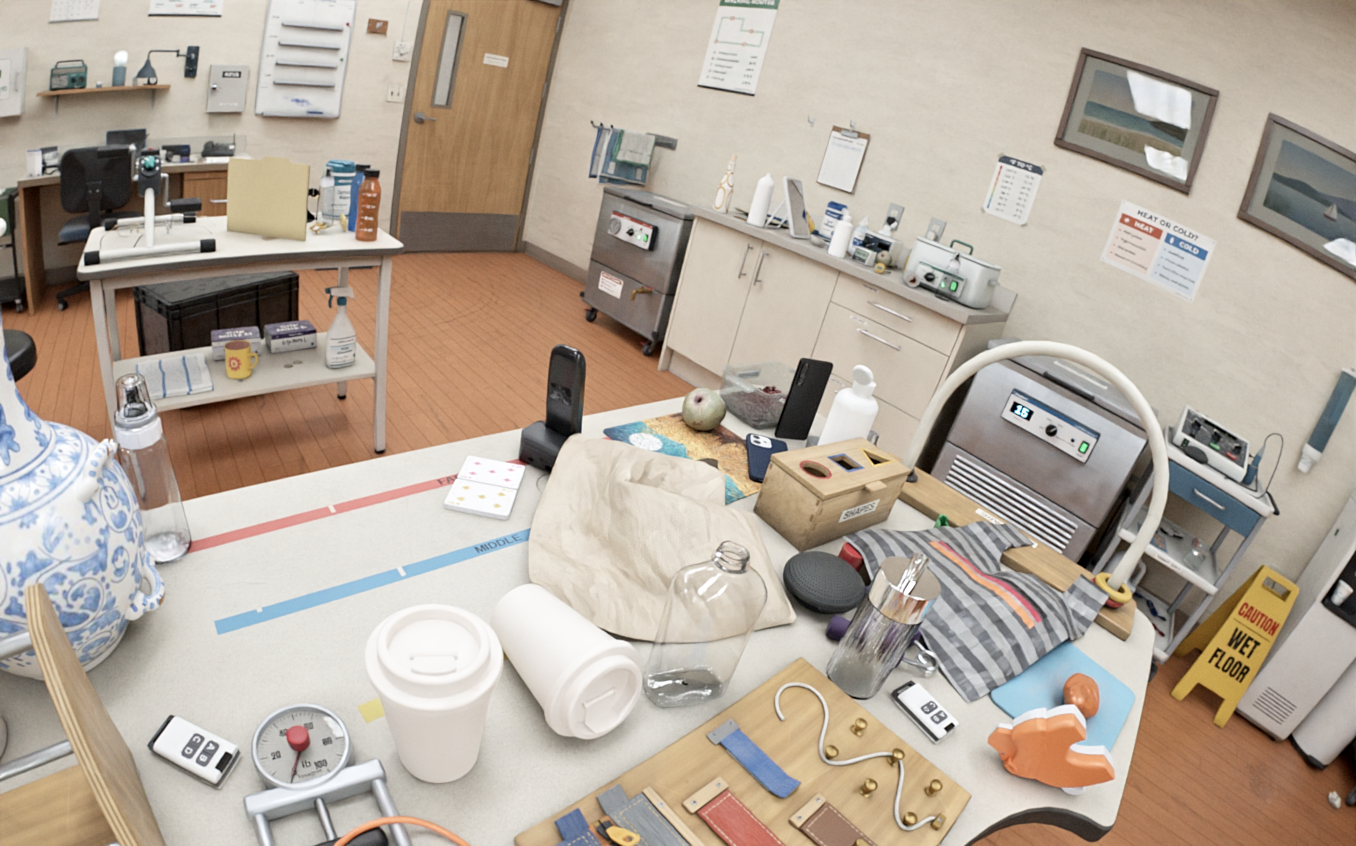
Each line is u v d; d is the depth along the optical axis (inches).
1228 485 61.58
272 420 78.06
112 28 79.12
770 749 19.34
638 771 17.50
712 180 138.08
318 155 133.33
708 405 38.84
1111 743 22.47
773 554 30.44
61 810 9.54
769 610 25.46
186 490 60.52
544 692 17.45
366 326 114.26
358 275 140.43
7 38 60.69
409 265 156.34
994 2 85.93
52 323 82.13
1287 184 61.31
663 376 127.31
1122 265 83.74
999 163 94.04
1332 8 46.29
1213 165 69.35
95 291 42.79
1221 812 51.21
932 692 24.04
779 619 25.62
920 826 17.44
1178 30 66.32
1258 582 64.06
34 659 11.01
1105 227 84.32
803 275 101.15
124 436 16.22
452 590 22.88
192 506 21.99
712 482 29.87
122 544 13.87
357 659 18.71
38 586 8.90
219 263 50.89
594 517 26.97
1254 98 61.34
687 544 25.79
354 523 24.50
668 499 26.39
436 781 15.62
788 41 116.13
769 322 107.87
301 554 21.97
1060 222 89.37
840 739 20.30
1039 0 80.49
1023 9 82.93
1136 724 24.04
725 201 111.17
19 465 10.96
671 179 146.63
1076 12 76.95
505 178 176.60
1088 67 78.51
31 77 70.01
